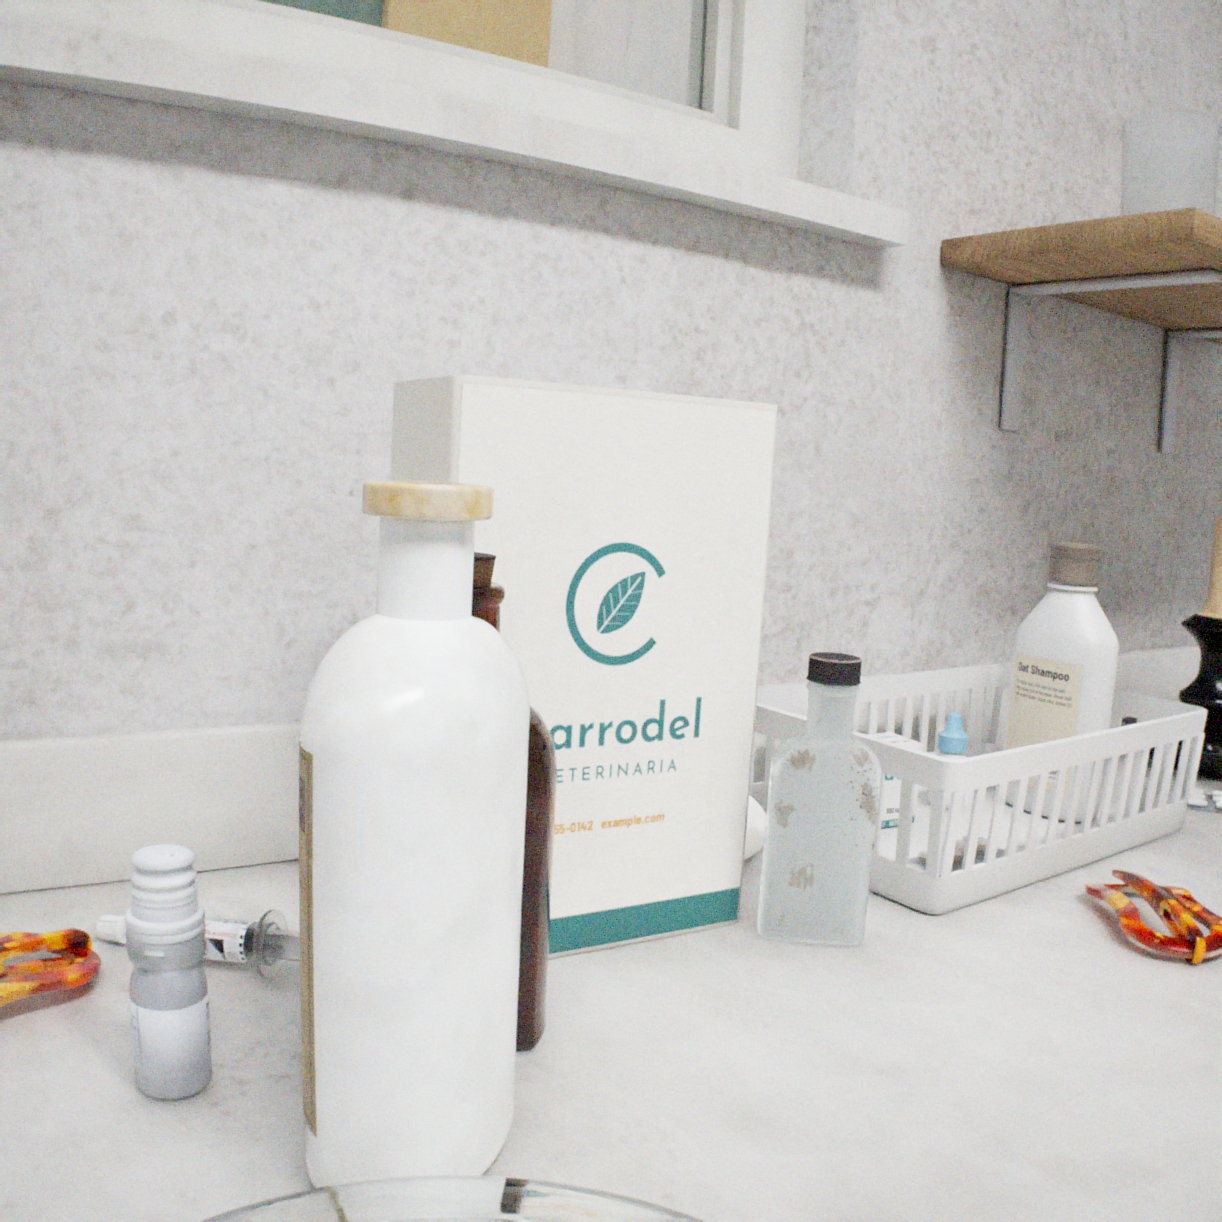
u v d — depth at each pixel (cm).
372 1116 27.6
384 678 27.1
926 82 74.2
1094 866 60.2
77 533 48.8
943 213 76.7
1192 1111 34.9
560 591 43.8
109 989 40.0
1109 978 45.7
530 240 59.4
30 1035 36.0
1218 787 77.7
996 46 77.9
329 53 57.1
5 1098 32.0
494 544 42.1
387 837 26.7
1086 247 66.7
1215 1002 43.2
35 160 45.3
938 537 80.6
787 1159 32.5
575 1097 35.5
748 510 47.7
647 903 48.0
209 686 53.1
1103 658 65.8
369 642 28.1
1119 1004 43.2
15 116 44.5
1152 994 44.1
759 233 67.8
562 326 61.2
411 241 55.7
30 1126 30.8
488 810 28.7
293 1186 29.6
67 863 48.8
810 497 73.1
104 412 48.7
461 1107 29.1
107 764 49.3
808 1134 33.9
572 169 58.3
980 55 77.0
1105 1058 38.8
